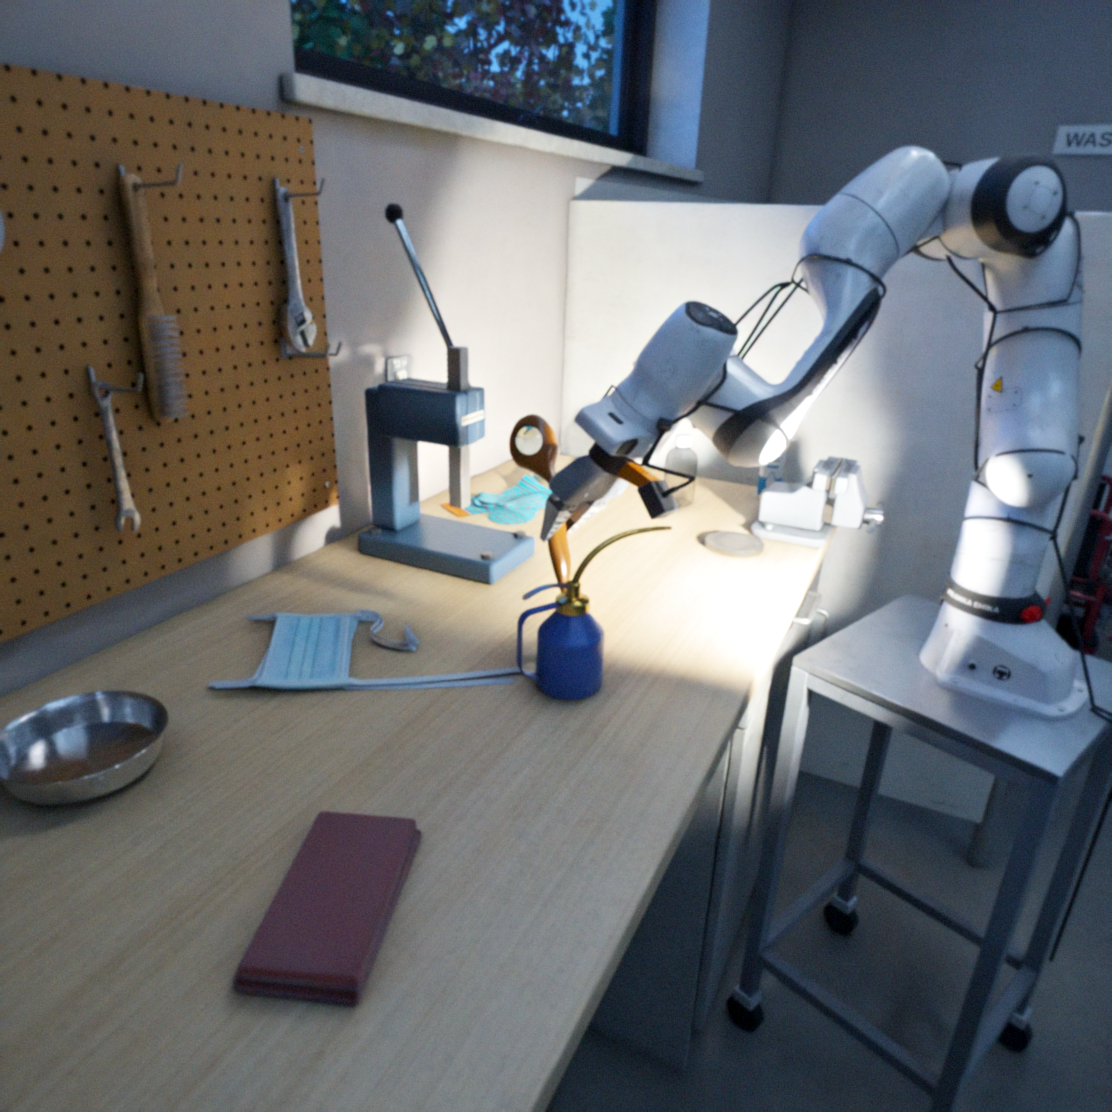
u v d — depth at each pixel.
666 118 2.574
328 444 1.252
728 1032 1.527
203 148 0.955
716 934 1.328
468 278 1.552
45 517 0.871
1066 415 1.013
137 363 0.933
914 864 1.953
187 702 0.889
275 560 1.232
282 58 1.061
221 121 0.970
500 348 1.713
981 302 1.567
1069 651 1.143
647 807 0.754
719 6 2.500
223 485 1.082
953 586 1.173
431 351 1.490
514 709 0.898
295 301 1.101
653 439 0.932
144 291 0.900
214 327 1.019
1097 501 2.661
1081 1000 1.618
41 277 0.818
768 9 2.969
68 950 0.588
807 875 1.907
